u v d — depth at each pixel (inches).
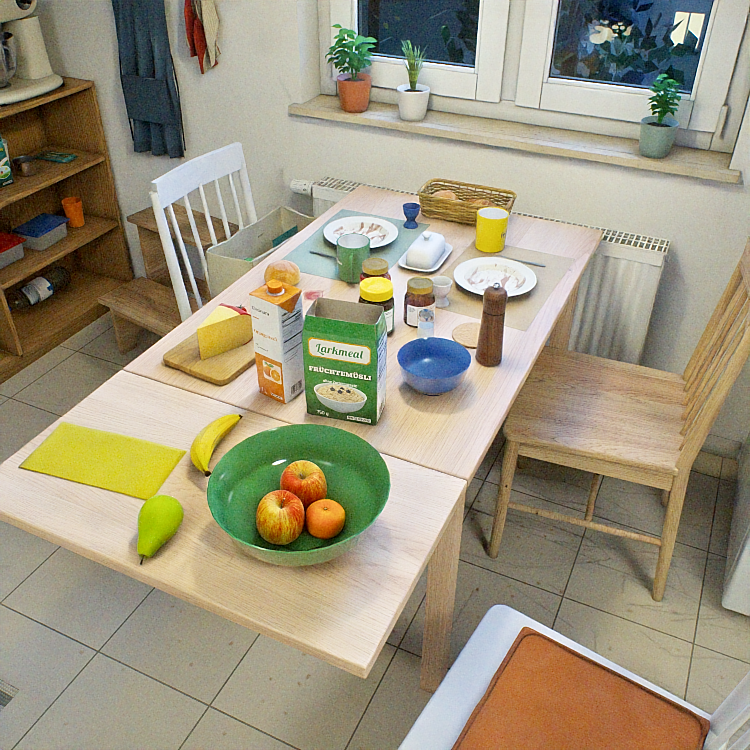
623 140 86.71
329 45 96.86
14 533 86.52
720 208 82.27
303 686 71.35
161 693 70.70
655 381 80.49
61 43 109.21
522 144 86.35
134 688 71.09
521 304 70.26
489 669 52.88
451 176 93.90
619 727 48.65
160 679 71.85
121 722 68.39
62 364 113.61
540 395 78.40
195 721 68.51
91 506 49.43
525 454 75.06
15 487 50.82
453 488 50.81
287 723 68.41
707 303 88.38
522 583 81.21
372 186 97.55
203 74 101.64
